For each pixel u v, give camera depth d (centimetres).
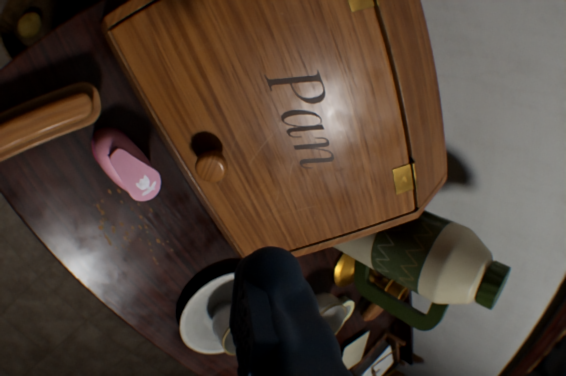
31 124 17.6
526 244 35.0
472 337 60.5
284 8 20.0
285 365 5.9
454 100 33.3
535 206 30.8
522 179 30.8
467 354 66.9
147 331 34.6
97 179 26.8
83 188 26.1
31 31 65.7
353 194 30.1
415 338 88.2
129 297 32.0
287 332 6.6
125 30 19.9
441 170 33.0
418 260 33.2
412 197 30.7
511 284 41.5
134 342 128.7
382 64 22.6
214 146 26.4
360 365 73.9
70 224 26.0
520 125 27.3
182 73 22.5
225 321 35.1
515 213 34.4
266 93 23.9
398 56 22.8
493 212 37.9
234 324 9.4
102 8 21.8
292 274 8.7
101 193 27.4
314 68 22.8
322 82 23.5
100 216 27.9
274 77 23.2
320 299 46.4
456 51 28.7
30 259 91.0
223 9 19.8
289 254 9.0
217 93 23.7
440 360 83.3
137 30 20.1
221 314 36.2
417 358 98.3
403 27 22.3
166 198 31.8
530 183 30.0
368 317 59.5
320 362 6.1
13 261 86.2
